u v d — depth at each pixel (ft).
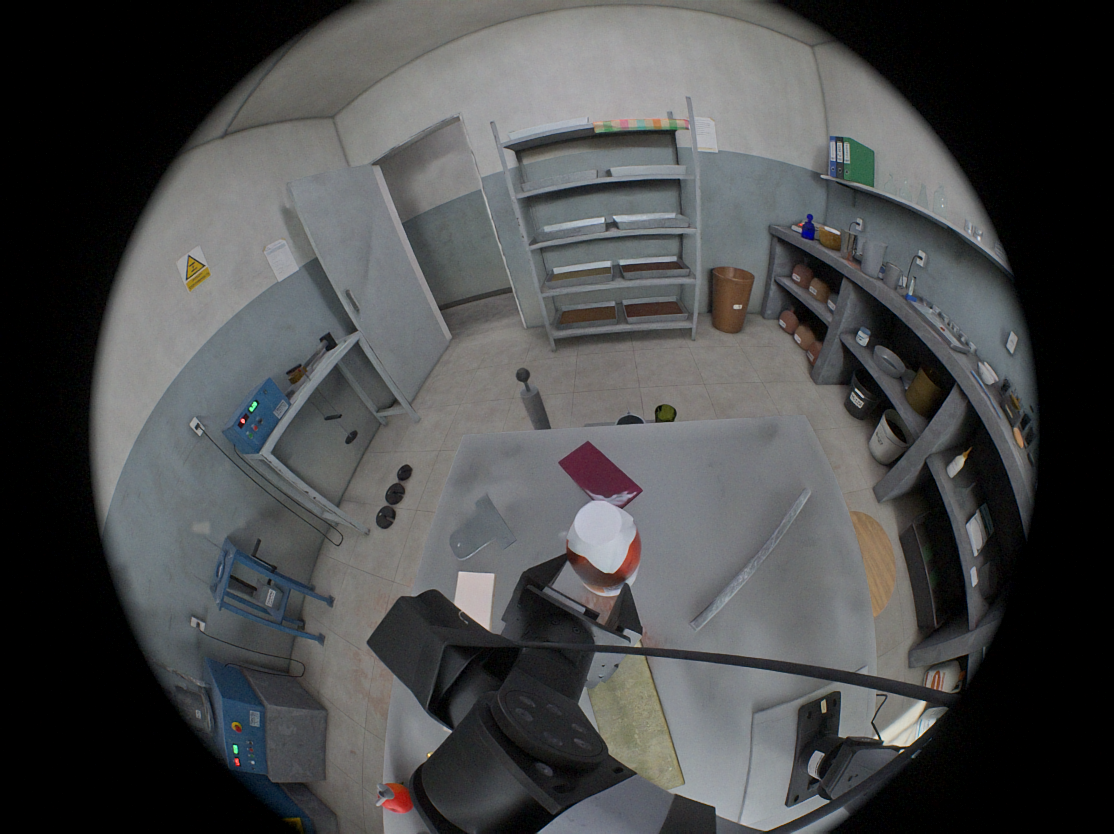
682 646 0.920
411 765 0.582
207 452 2.107
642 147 4.214
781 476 1.307
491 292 11.678
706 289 6.912
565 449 1.773
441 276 11.054
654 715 0.722
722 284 5.703
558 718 0.234
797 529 1.091
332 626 3.315
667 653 0.292
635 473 1.556
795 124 2.321
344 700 2.323
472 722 0.184
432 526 1.573
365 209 4.617
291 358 4.084
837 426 4.003
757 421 1.590
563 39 1.902
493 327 9.374
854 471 3.325
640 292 7.358
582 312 7.547
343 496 5.478
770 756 0.393
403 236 6.476
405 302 6.850
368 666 2.845
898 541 2.191
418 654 0.353
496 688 0.334
